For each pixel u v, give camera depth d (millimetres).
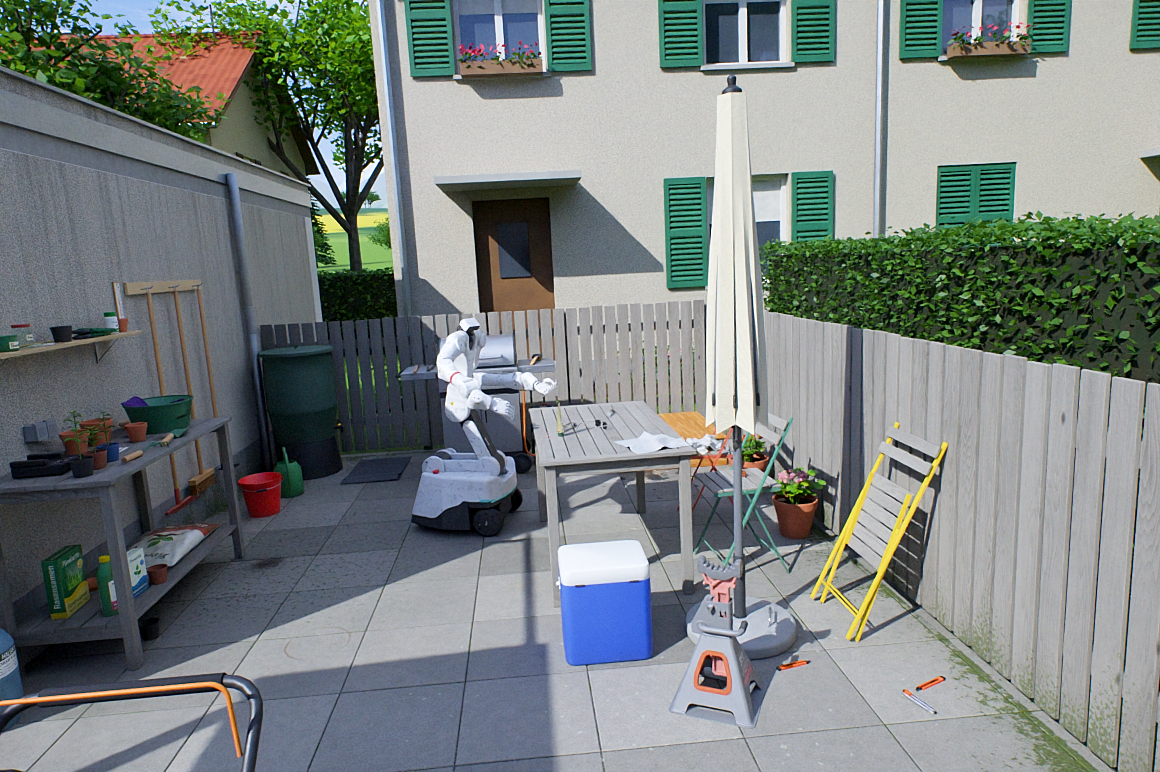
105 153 4165
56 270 3657
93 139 4021
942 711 2590
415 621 3457
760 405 2980
